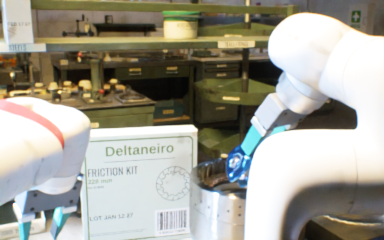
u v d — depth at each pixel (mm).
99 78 2500
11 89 3968
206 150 3001
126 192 904
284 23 572
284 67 528
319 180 372
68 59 4926
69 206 698
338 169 372
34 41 924
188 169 927
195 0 5554
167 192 927
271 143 396
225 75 5437
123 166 890
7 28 809
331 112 6543
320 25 482
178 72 5083
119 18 5323
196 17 1113
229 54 5571
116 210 908
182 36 1100
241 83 3079
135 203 915
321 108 6285
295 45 490
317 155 376
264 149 397
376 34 5666
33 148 486
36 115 559
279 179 375
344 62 429
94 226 904
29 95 2512
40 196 641
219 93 2827
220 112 5524
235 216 749
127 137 878
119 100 2525
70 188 653
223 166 947
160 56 5385
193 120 5675
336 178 372
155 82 5724
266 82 3310
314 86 510
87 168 872
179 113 5269
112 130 903
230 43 1089
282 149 385
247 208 411
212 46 1069
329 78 470
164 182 920
